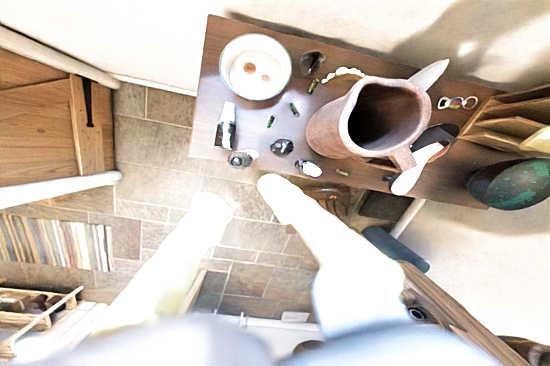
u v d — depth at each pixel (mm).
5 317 1308
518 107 285
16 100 627
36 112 701
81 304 1641
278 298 1730
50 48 669
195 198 109
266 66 296
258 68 297
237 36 284
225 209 117
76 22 439
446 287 961
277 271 1578
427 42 281
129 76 889
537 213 736
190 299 1243
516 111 299
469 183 364
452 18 231
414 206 1283
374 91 181
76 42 572
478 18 224
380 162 259
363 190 1266
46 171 794
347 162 375
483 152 372
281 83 307
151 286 58
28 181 743
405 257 1005
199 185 1224
